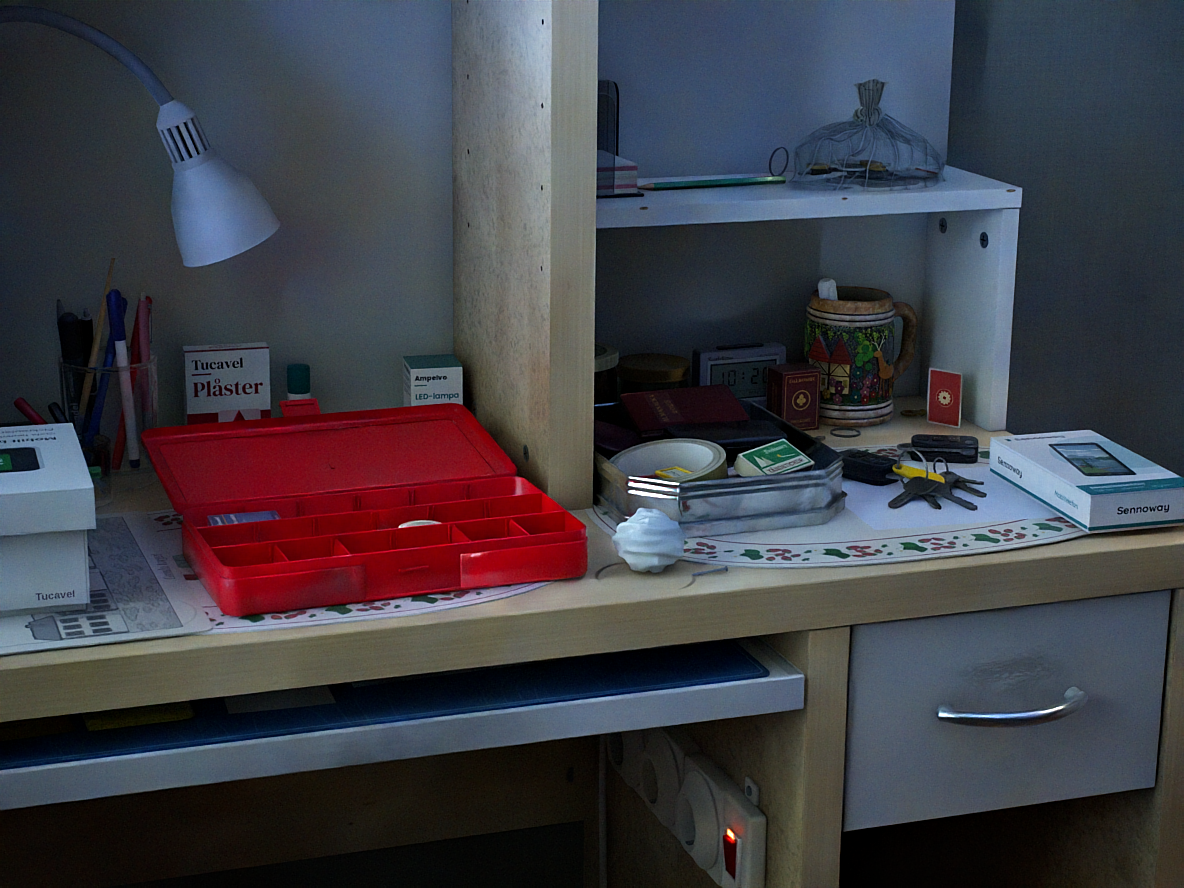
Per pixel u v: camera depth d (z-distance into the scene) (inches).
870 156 83.57
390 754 62.25
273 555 63.65
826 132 82.73
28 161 74.26
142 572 65.22
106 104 74.62
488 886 88.47
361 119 77.58
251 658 60.32
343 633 61.01
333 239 78.34
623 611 63.67
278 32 75.88
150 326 77.00
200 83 75.46
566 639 63.30
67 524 60.72
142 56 74.61
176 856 81.05
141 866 80.70
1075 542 69.34
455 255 79.61
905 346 84.45
